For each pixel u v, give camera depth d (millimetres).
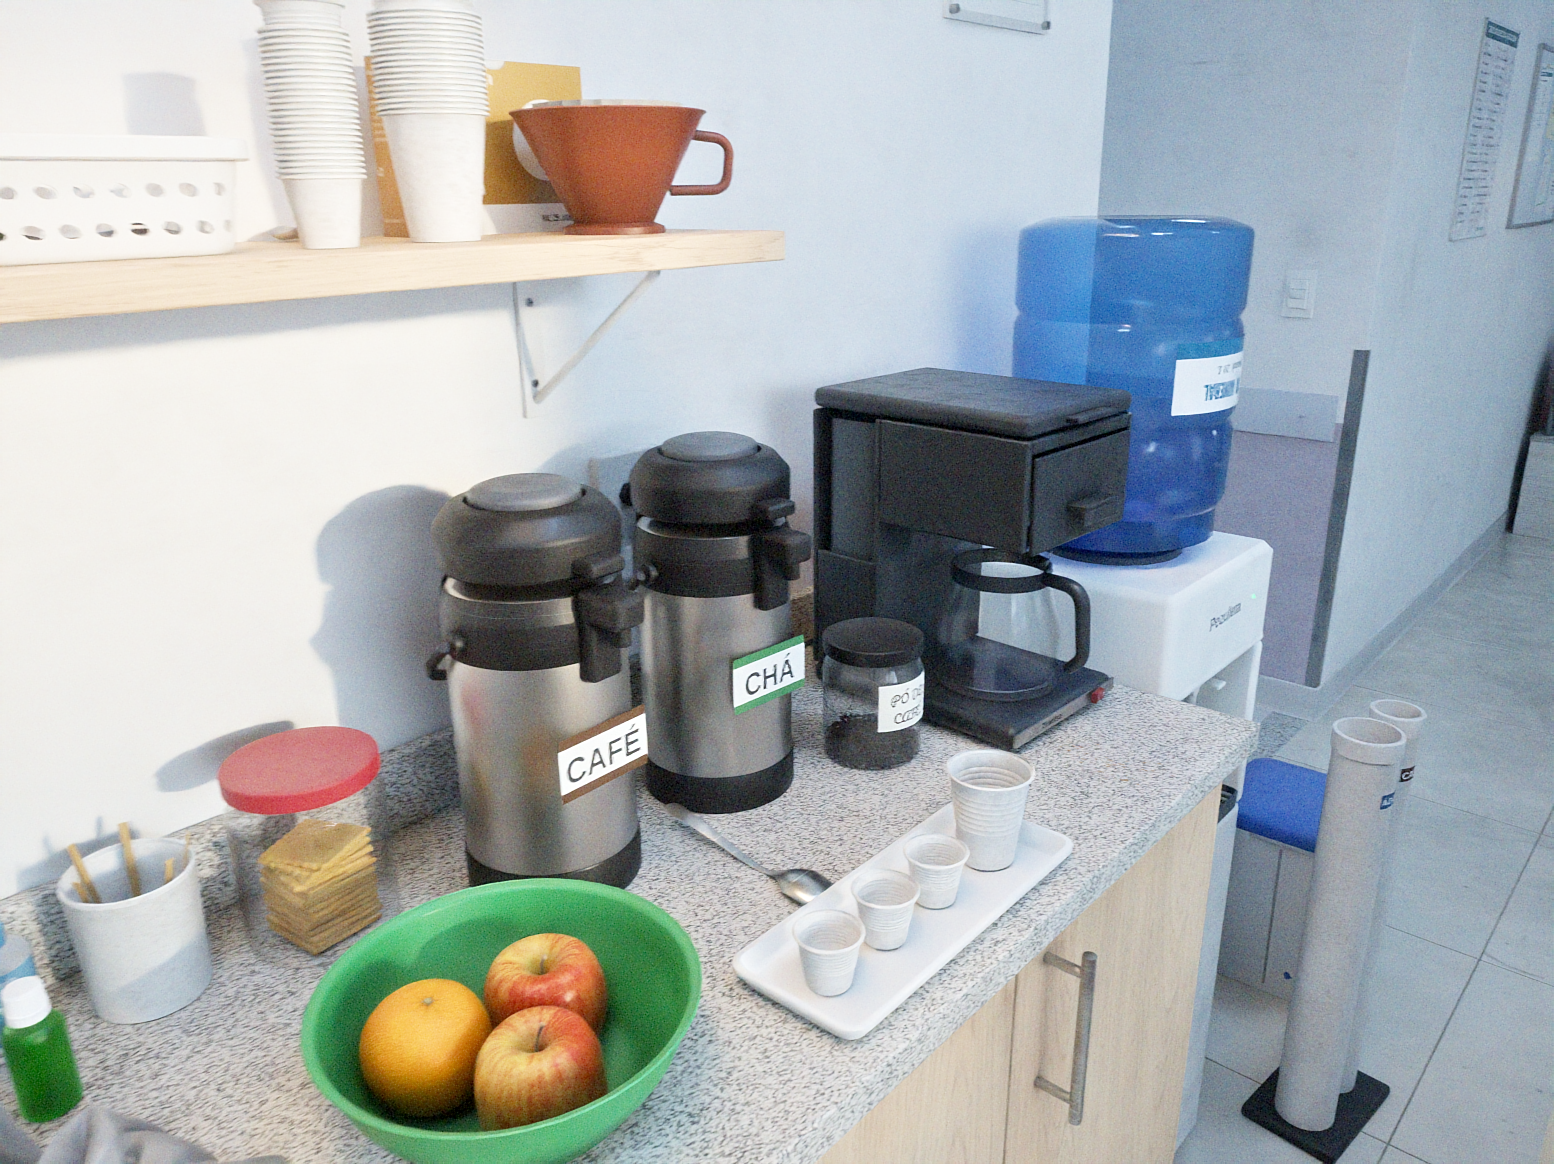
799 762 1103
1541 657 3610
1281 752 3029
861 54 1256
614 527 828
